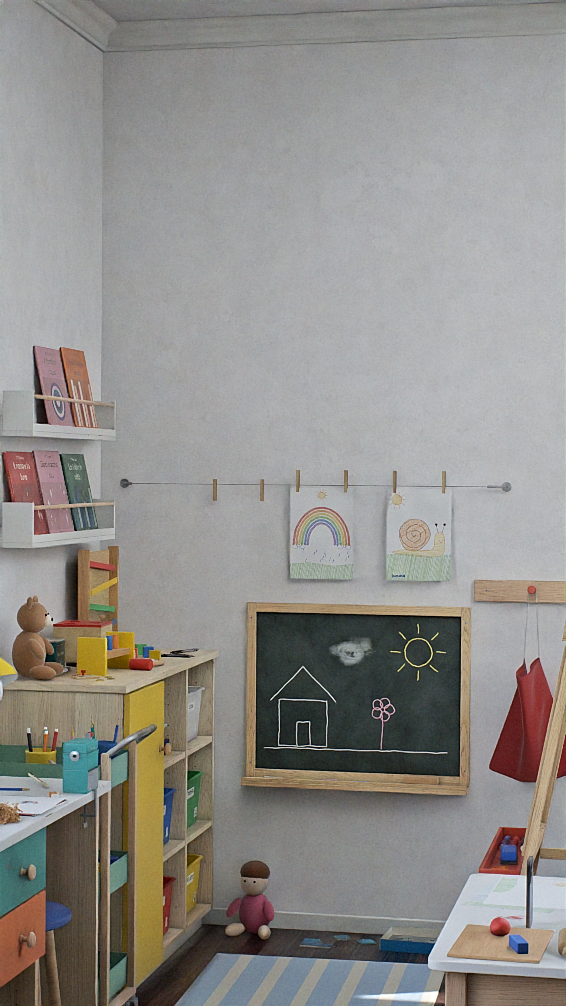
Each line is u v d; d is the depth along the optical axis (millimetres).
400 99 6049
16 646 5275
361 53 6072
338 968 5673
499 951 3850
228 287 6178
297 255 6128
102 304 6268
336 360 6108
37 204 5630
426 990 5440
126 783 5157
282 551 6156
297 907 6168
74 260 5982
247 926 6069
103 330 6269
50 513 5631
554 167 5952
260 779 6088
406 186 6050
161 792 5480
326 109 6099
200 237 6194
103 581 6143
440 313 6035
